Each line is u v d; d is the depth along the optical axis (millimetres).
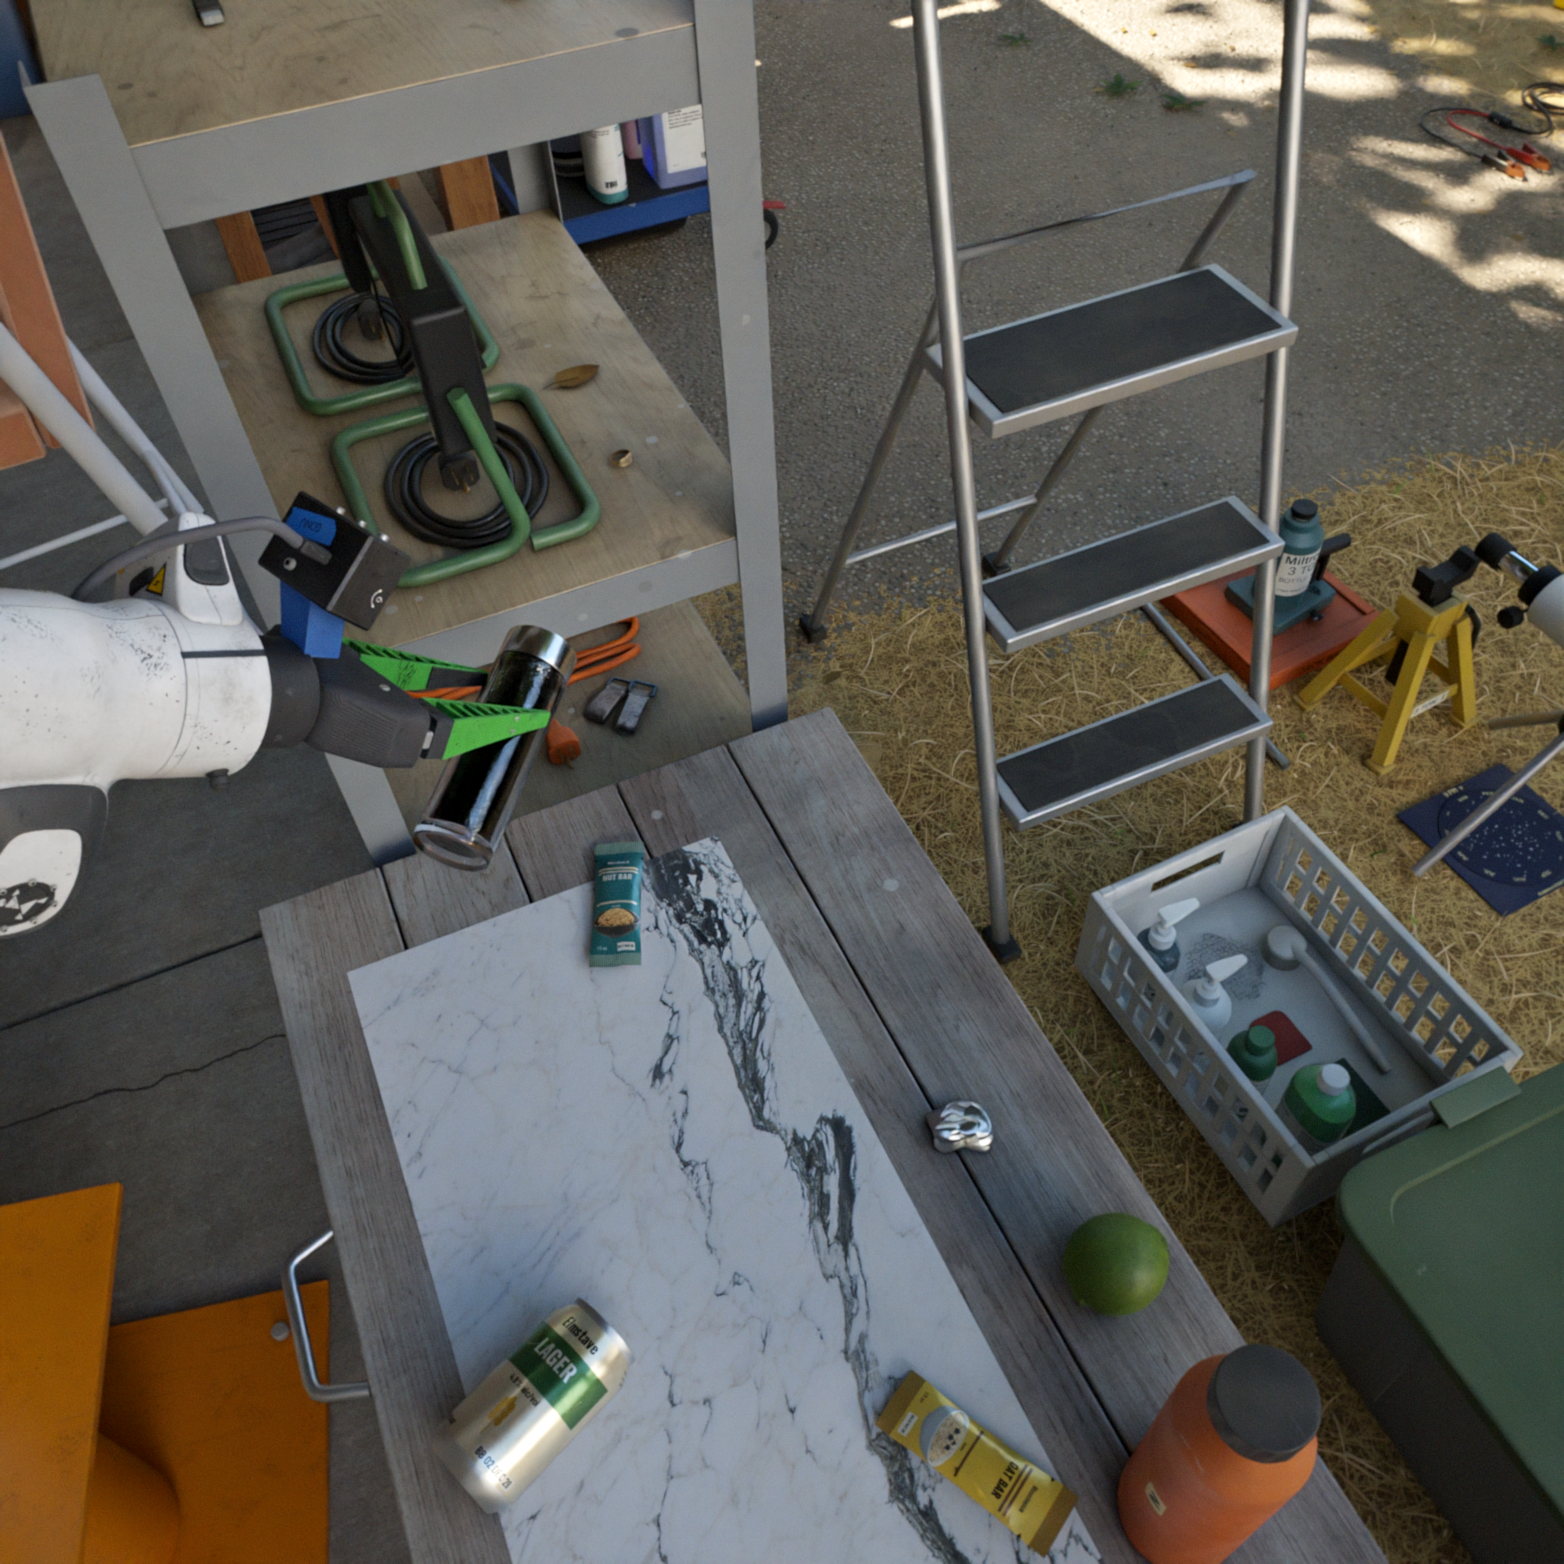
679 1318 916
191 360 833
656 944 1110
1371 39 3560
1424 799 1941
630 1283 933
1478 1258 1228
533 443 1221
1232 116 3310
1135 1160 1592
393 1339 915
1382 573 2243
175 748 645
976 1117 988
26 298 1570
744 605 1183
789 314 2818
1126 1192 962
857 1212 959
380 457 1216
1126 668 2126
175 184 762
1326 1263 1521
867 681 2131
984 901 1856
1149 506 2376
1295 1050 1669
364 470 1204
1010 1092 1015
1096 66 3512
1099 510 2374
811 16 3789
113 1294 1547
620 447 1212
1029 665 2118
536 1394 826
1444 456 2435
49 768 604
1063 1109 1004
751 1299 923
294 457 1220
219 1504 1392
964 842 1922
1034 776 1675
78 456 1674
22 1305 1105
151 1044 1755
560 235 1458
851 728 2070
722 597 2255
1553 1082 1327
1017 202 3079
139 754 637
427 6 851
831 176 3186
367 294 1386
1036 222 3017
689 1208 965
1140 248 2932
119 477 1718
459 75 786
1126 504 2382
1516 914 1809
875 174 3187
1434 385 2572
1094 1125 995
